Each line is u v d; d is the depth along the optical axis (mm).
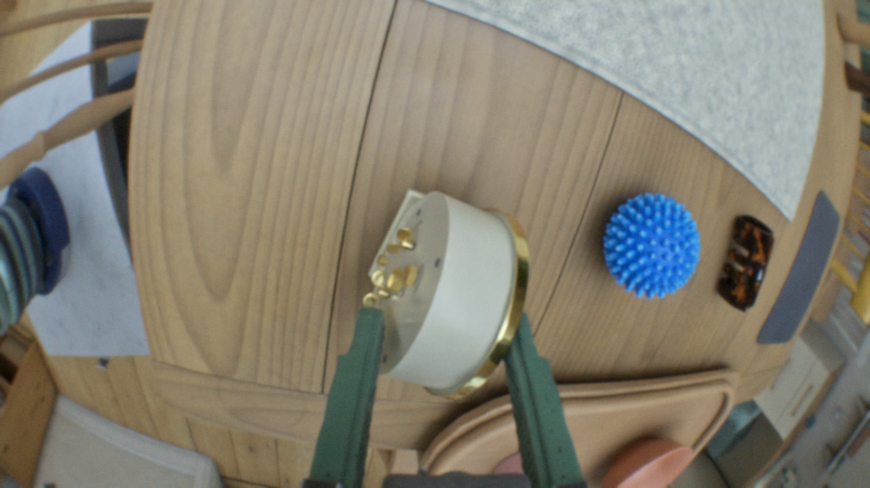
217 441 1310
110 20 290
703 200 285
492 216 197
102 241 359
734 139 262
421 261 186
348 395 135
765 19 217
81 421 1064
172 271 230
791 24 220
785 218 325
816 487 814
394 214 244
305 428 309
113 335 413
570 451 115
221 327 254
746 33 222
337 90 207
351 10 189
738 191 290
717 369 407
